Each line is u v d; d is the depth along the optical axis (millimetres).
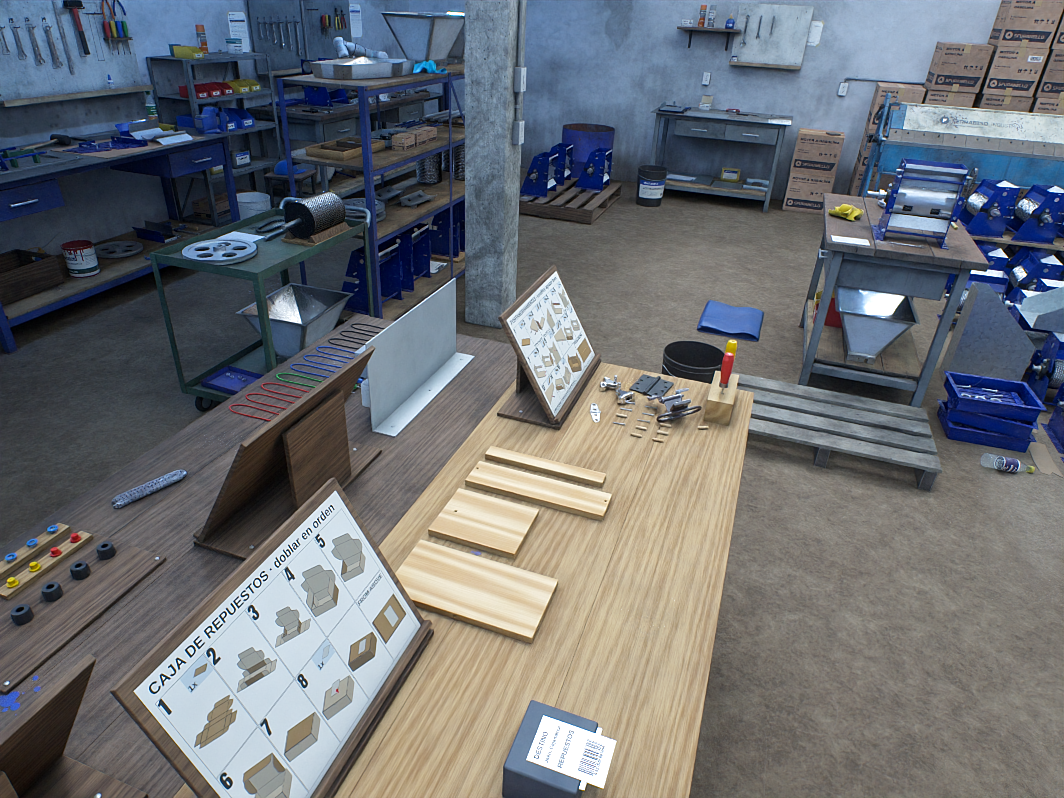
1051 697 2141
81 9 4433
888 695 2122
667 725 1134
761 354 4183
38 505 2712
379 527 1522
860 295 3850
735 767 1900
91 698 1131
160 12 5006
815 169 6952
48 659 1190
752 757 1927
